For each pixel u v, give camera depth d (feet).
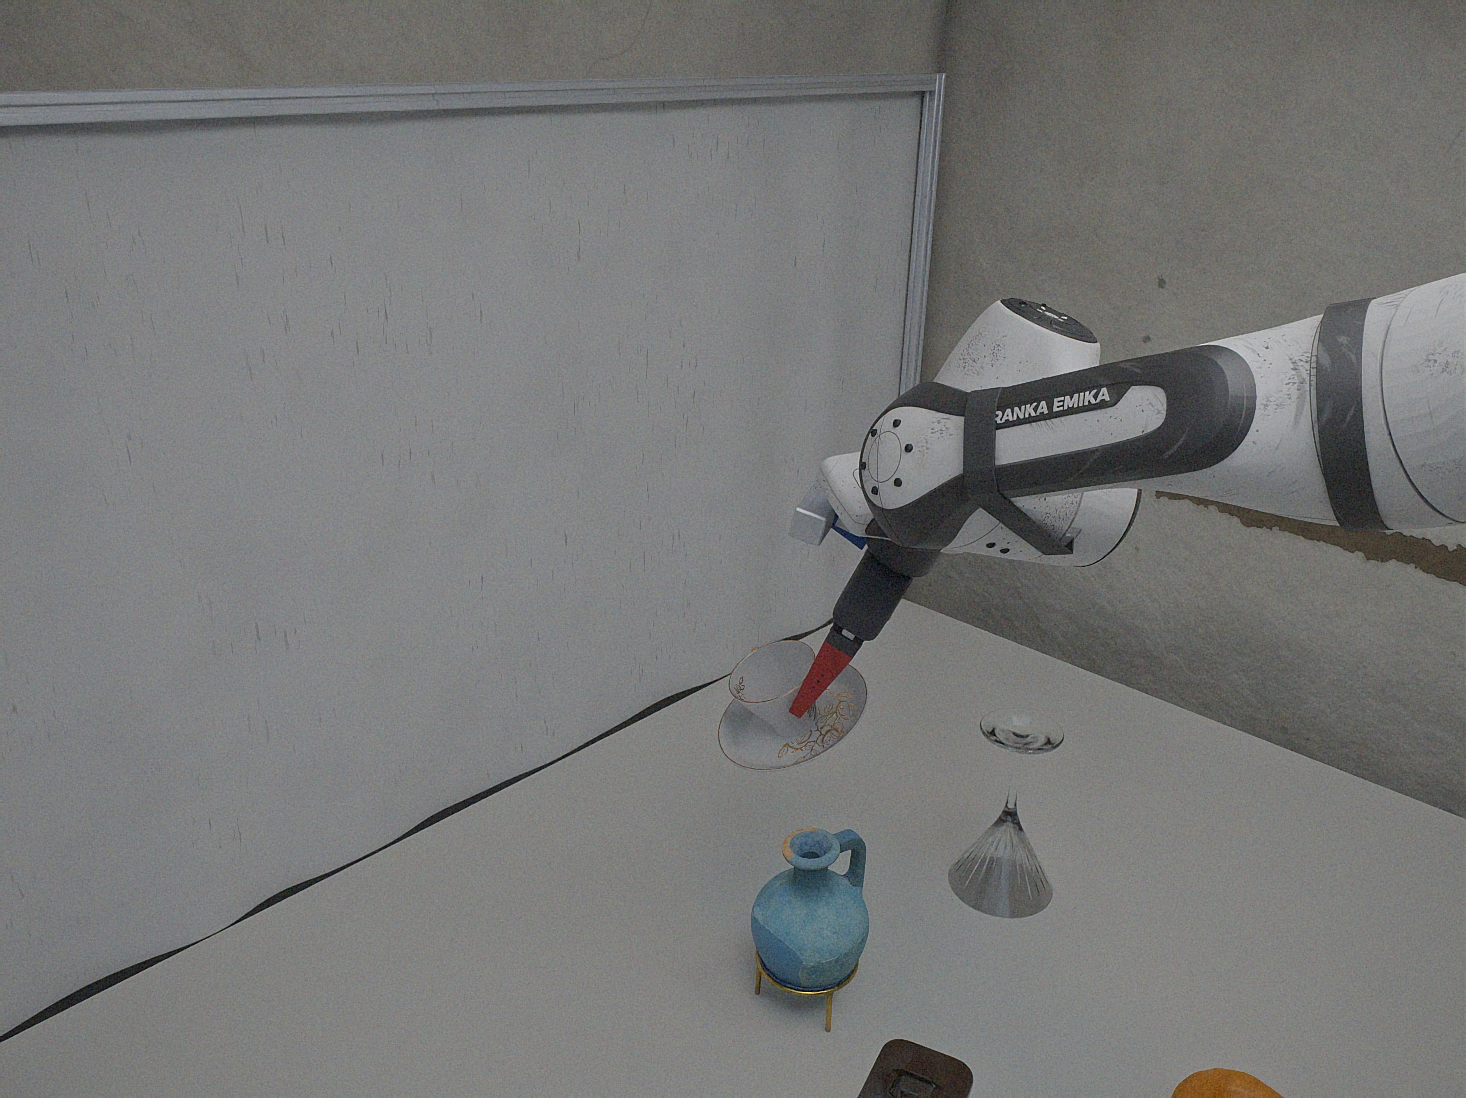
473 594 4.083
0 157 2.686
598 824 4.231
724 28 4.570
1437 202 4.377
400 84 3.281
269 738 3.667
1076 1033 3.388
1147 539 5.574
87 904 3.407
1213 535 5.343
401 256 3.505
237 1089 3.158
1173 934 3.769
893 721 4.897
